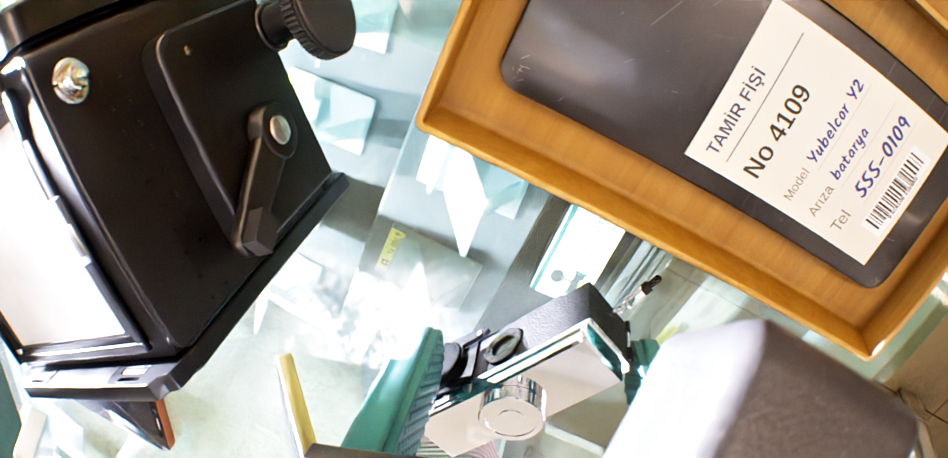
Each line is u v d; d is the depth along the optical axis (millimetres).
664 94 178
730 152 180
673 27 166
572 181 202
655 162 190
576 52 178
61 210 122
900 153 161
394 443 163
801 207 182
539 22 176
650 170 203
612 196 205
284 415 316
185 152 152
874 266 185
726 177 185
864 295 202
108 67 131
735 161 181
